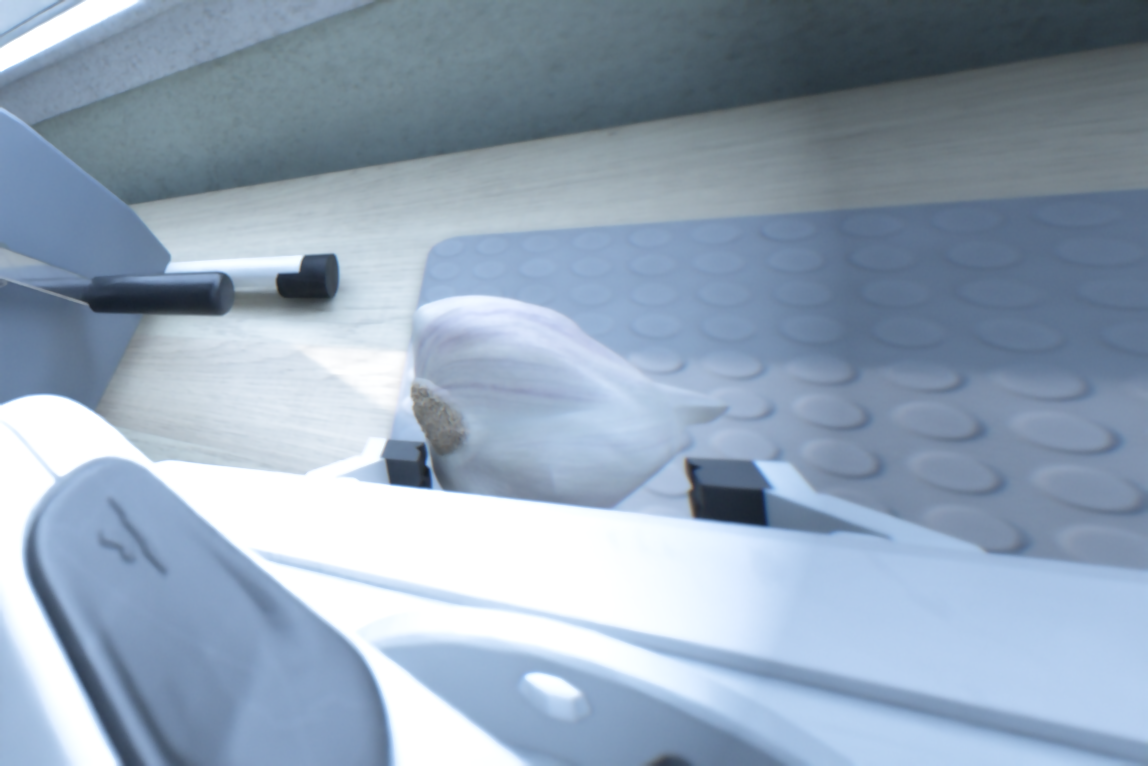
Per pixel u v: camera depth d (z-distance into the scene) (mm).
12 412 55
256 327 457
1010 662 62
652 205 341
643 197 348
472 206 416
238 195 598
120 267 464
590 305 320
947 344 231
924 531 89
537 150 417
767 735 54
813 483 226
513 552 98
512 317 132
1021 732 58
